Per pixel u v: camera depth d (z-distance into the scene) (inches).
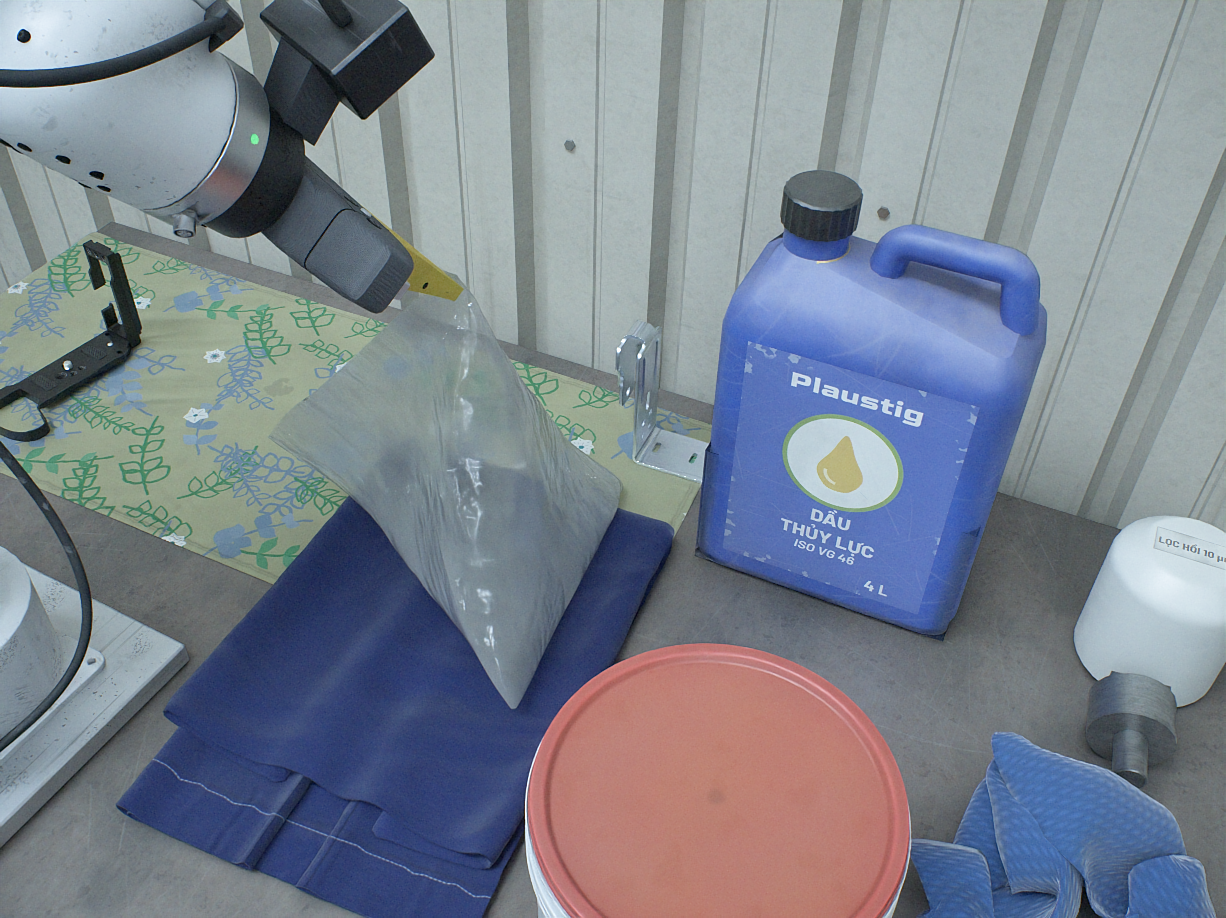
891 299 27.82
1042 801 25.77
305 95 21.45
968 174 32.12
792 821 22.55
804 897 21.45
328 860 27.27
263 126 20.49
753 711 24.35
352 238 21.46
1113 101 29.40
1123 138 29.85
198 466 37.13
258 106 20.47
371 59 20.94
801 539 32.29
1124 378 33.89
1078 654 32.43
